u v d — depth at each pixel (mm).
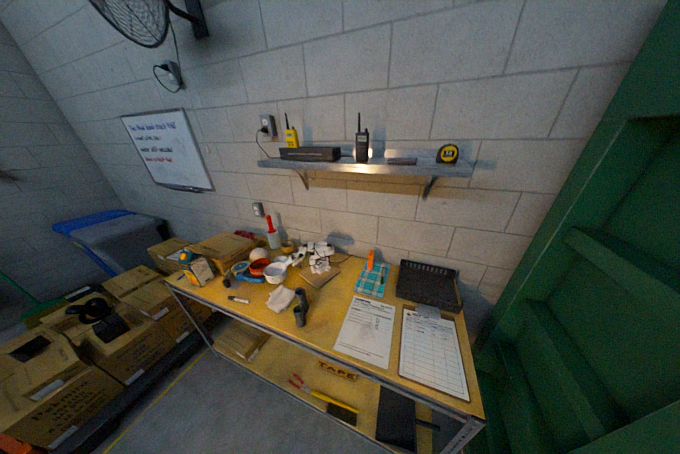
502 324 877
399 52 694
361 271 1082
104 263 1997
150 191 1921
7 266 1721
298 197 1206
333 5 704
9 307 1761
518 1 544
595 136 542
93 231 1679
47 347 1165
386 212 1018
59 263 1980
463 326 769
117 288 1461
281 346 1407
